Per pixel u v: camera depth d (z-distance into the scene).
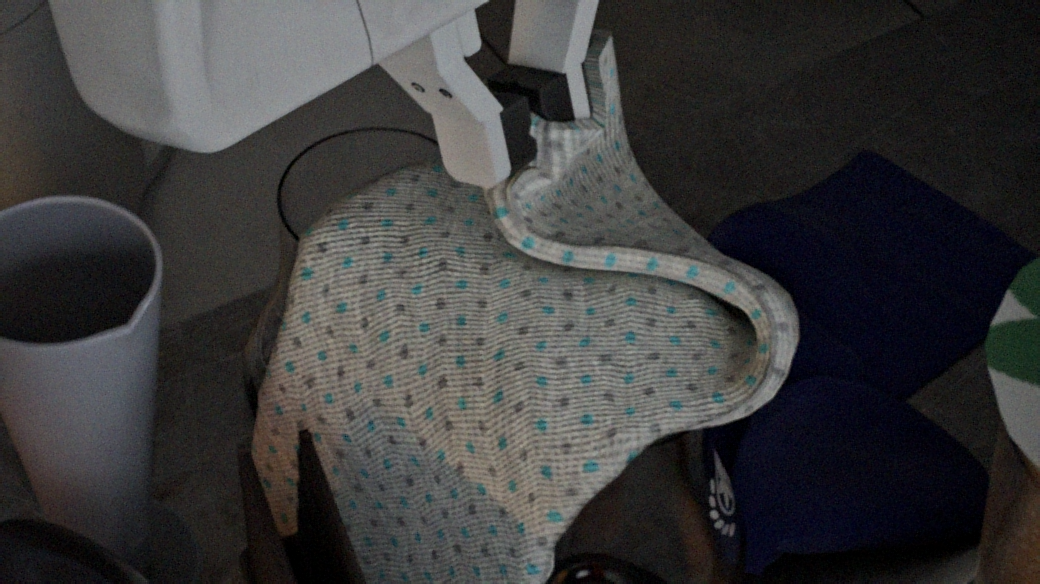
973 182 0.765
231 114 0.441
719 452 0.664
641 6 2.229
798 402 0.676
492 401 0.518
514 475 0.516
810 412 0.676
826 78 0.800
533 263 0.541
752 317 0.518
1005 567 0.518
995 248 0.740
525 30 0.528
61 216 0.575
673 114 2.121
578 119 0.527
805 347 0.690
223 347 0.706
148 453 0.599
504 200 0.525
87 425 0.566
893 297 0.720
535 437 0.511
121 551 0.621
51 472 0.585
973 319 0.719
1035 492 0.488
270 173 1.019
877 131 0.782
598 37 0.575
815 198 0.751
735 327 0.535
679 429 0.509
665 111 2.124
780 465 0.652
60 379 0.548
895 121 0.785
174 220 0.997
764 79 2.158
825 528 0.638
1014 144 0.779
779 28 2.211
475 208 0.553
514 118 0.512
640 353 0.521
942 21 0.823
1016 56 0.811
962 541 0.661
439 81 0.494
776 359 0.512
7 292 0.581
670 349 0.523
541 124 0.518
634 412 0.510
